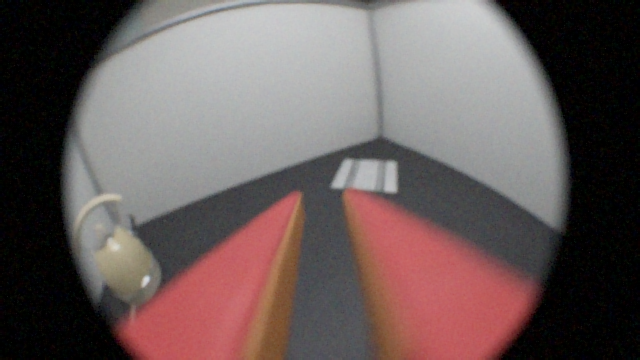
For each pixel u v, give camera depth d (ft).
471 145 1.885
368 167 2.550
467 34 1.221
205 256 1.545
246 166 2.599
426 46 1.839
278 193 2.312
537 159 1.020
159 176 2.029
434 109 2.229
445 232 1.413
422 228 0.168
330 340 0.878
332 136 3.027
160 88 1.613
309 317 1.034
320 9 2.021
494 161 1.617
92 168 1.348
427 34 1.712
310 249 1.539
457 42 1.408
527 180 1.200
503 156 1.473
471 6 0.938
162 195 2.136
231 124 2.274
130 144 1.645
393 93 2.791
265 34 1.933
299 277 1.317
